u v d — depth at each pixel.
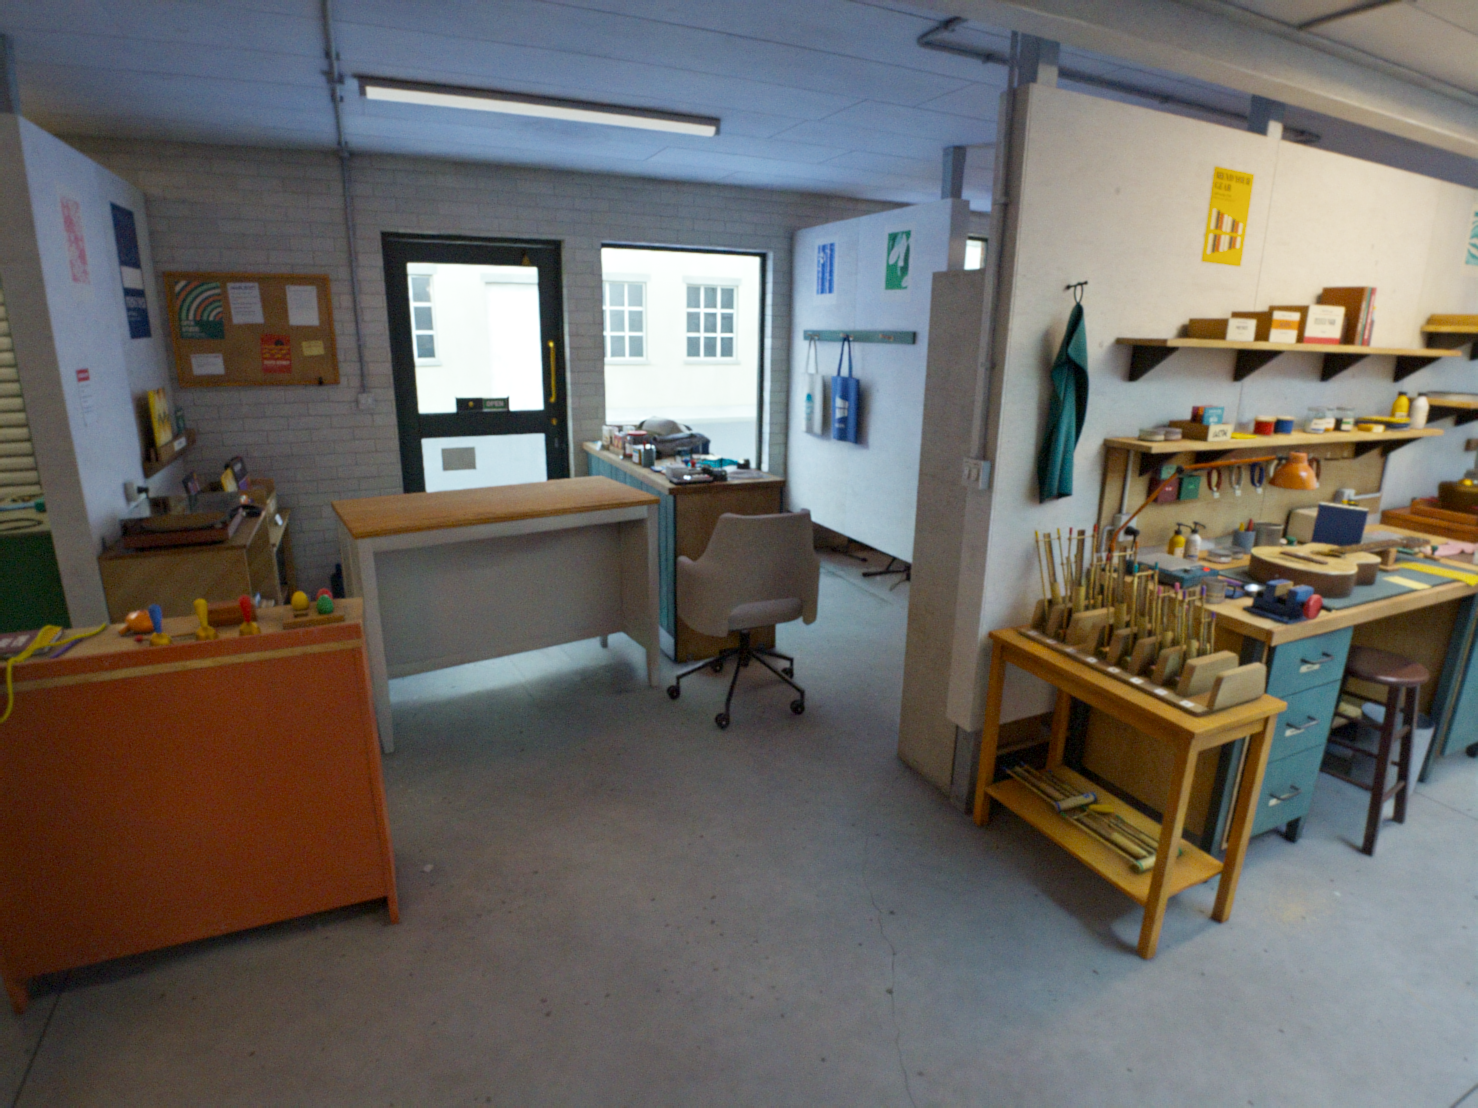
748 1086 1.730
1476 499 3.190
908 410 4.473
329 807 2.030
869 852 2.548
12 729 1.684
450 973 2.023
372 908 2.245
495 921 2.212
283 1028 1.835
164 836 1.874
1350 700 3.203
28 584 2.801
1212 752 2.376
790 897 2.337
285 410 4.415
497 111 3.184
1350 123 3.205
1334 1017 1.900
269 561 3.763
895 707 3.554
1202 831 2.430
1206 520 2.879
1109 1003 1.958
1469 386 3.532
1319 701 2.367
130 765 1.805
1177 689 2.064
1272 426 2.696
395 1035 1.831
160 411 3.633
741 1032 1.870
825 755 3.139
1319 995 1.969
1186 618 2.198
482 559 3.419
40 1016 1.821
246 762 1.915
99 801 1.794
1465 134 2.846
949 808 2.794
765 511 3.978
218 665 1.834
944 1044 1.842
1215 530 2.917
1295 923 2.227
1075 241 2.320
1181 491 2.708
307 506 4.587
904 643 4.294
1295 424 3.007
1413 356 3.150
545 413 5.209
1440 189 3.064
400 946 2.107
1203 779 2.412
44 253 2.568
